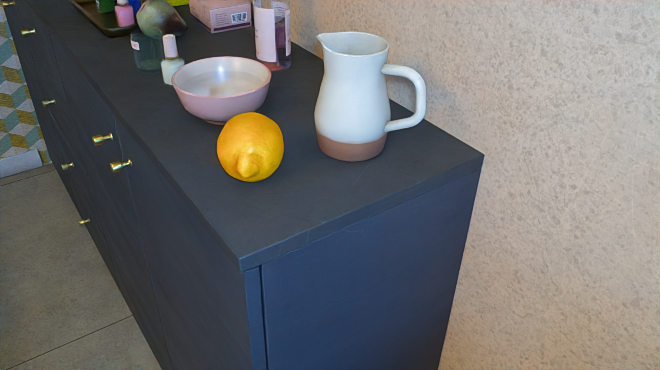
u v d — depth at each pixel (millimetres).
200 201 605
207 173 650
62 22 1063
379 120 649
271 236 560
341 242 614
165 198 722
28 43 1479
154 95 813
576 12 540
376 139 661
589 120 566
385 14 774
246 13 1041
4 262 1741
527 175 657
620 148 547
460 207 727
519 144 652
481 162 702
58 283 1673
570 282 654
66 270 1719
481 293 796
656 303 568
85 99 995
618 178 560
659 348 582
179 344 1001
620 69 521
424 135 733
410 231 685
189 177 643
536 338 732
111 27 1033
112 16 1083
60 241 1829
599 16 522
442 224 722
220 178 642
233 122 613
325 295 646
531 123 628
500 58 634
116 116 795
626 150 543
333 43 659
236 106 704
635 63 508
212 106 697
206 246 630
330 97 639
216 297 668
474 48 661
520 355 769
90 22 1065
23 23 1428
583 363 677
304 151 694
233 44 983
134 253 1095
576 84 565
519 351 768
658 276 557
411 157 688
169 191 692
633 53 506
